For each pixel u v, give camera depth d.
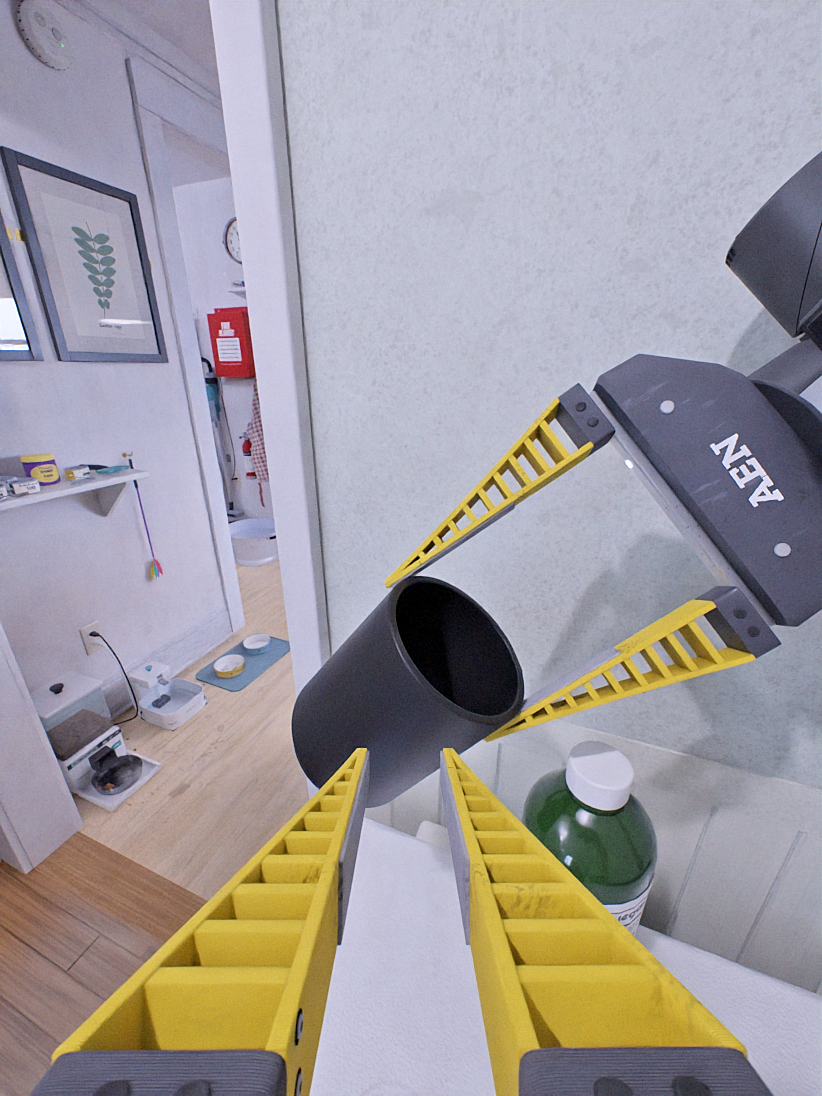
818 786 0.353
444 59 0.279
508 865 0.100
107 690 1.757
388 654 0.194
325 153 0.323
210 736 1.703
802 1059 0.307
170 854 1.290
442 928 0.379
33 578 1.477
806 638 0.319
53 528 1.510
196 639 2.137
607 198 0.274
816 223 0.185
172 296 1.763
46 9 1.264
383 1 0.280
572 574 0.366
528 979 0.069
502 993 0.067
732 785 0.377
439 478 0.380
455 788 0.139
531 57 0.264
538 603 0.387
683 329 0.282
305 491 0.415
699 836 0.407
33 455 1.364
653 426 0.199
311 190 0.336
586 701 0.209
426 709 0.188
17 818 1.189
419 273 0.329
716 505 0.193
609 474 0.329
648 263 0.277
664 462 0.199
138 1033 0.067
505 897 0.089
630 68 0.250
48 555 1.508
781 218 0.191
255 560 3.153
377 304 0.348
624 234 0.277
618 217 0.275
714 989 0.342
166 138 1.753
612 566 0.352
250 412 3.331
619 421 0.214
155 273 1.705
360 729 0.208
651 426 0.200
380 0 0.281
